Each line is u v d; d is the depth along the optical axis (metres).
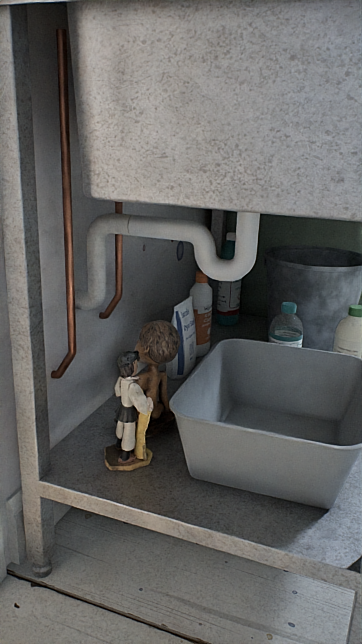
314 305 1.266
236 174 0.624
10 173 0.694
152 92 0.627
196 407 0.924
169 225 0.894
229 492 0.833
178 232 0.889
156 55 0.611
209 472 0.838
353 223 1.506
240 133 0.606
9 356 0.856
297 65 0.562
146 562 0.957
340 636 0.827
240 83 0.588
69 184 0.852
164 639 0.812
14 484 0.922
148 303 1.354
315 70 0.557
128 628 0.827
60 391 1.018
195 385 0.930
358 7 0.525
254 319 1.635
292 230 1.572
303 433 1.000
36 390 0.799
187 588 0.905
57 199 0.915
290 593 0.903
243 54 0.577
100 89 0.648
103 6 0.613
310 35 0.548
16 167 0.688
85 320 1.067
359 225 1.502
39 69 0.819
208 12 0.576
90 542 0.999
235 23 0.570
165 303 1.465
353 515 0.791
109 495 0.816
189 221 0.889
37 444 0.824
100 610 0.857
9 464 0.899
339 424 1.034
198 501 0.809
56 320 0.968
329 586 0.920
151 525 0.786
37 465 0.835
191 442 0.816
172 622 0.841
